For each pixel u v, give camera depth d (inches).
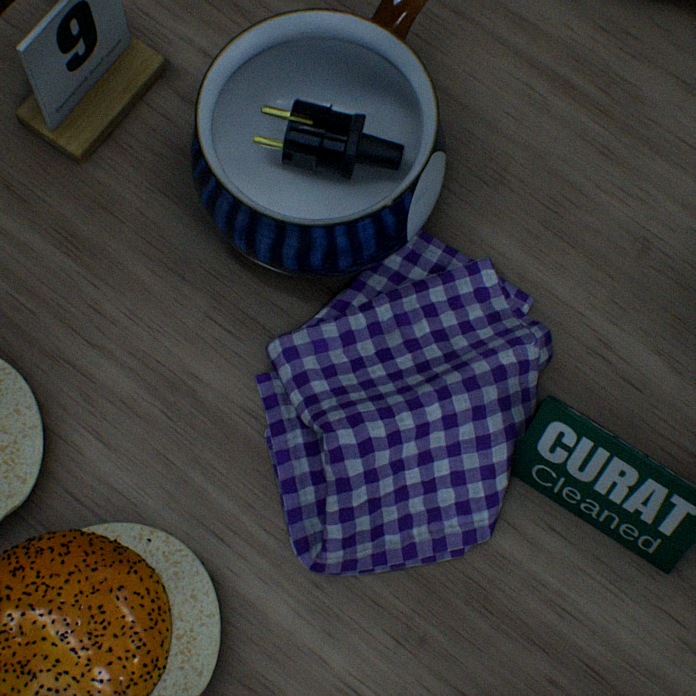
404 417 29.25
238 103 32.57
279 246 29.98
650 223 32.52
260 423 30.97
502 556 30.06
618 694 29.16
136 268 32.11
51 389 31.19
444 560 30.03
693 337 31.64
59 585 28.04
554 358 31.47
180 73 33.70
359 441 28.93
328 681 29.22
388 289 31.71
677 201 32.69
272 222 29.52
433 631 29.55
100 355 31.45
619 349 31.54
